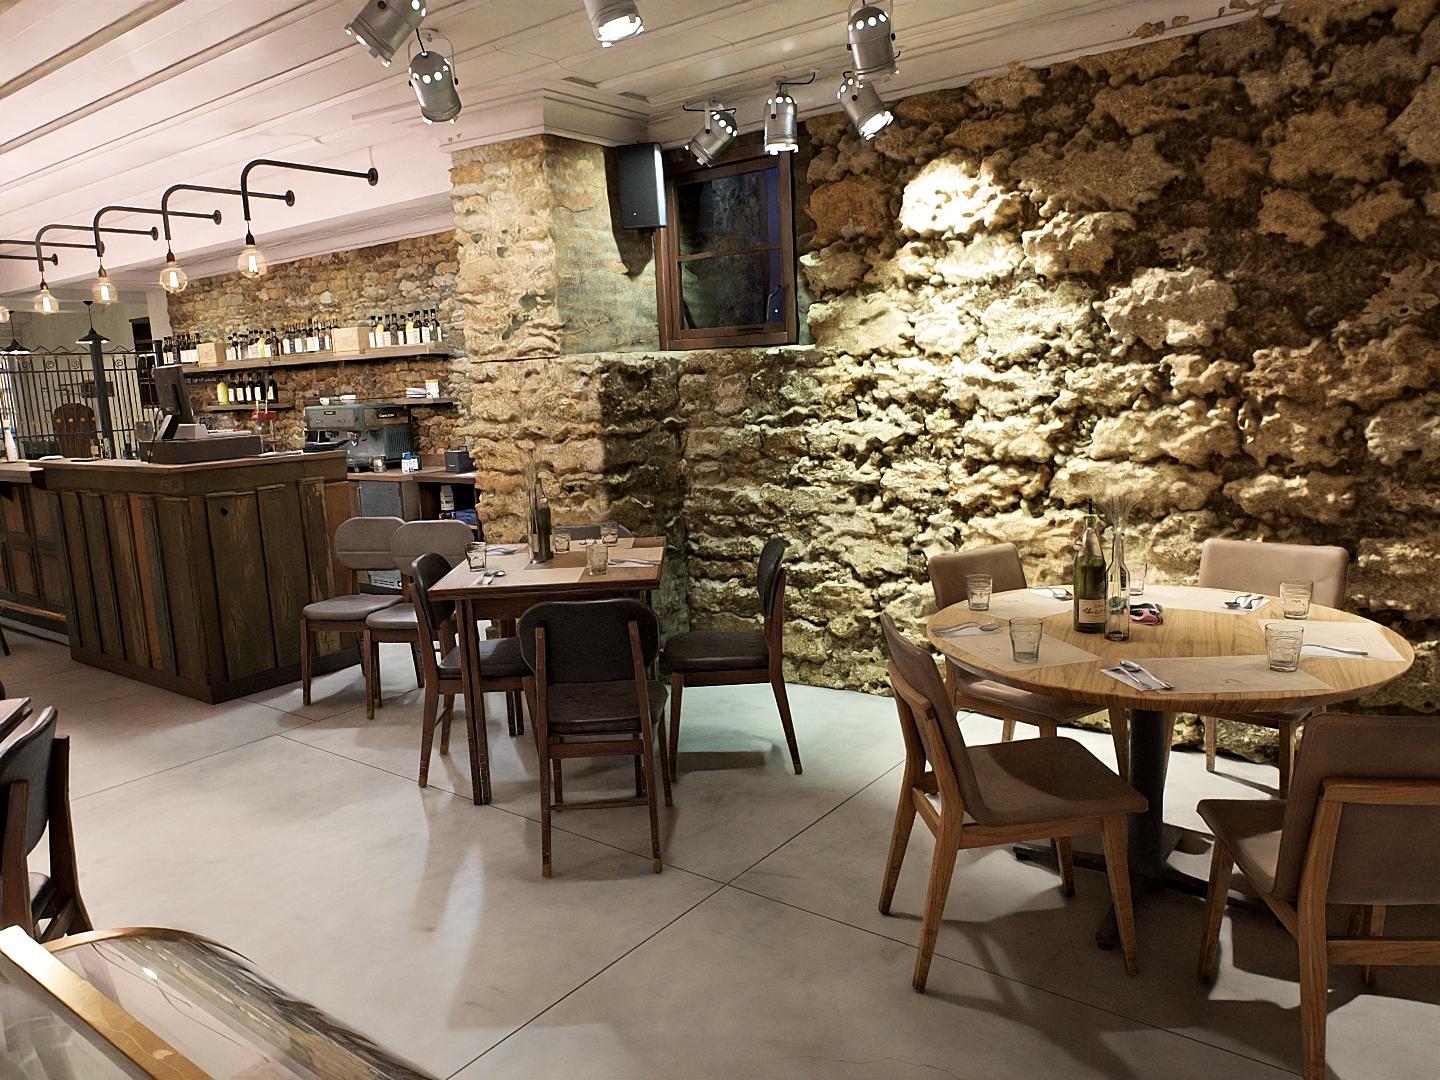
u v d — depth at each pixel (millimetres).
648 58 3980
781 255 4639
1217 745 3766
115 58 3612
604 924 2825
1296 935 1979
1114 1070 2154
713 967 2596
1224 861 2316
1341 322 3366
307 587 5355
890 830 3311
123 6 3202
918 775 2725
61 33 3410
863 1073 2181
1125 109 3639
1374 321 3316
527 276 4614
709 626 5076
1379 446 3320
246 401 8635
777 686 3752
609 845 3304
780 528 4790
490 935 2796
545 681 3052
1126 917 2456
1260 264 3488
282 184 5727
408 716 4686
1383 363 3293
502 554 4063
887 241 4307
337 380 8234
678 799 3631
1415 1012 2294
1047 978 2484
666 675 4978
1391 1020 2271
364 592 7550
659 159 4667
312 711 4826
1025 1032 2289
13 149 4828
